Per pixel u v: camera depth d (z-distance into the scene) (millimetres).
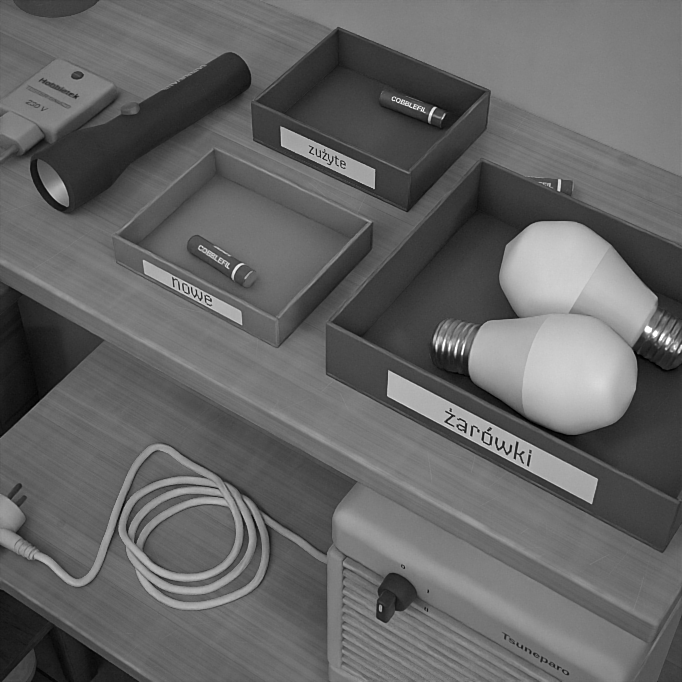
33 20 913
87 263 765
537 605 836
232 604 1104
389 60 850
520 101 854
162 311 742
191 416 1229
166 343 727
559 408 651
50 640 1955
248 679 1061
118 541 1142
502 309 741
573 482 647
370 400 702
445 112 833
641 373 712
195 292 734
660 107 795
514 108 856
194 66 881
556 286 689
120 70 878
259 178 789
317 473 1189
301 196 777
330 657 1016
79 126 837
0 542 1118
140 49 893
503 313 739
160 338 729
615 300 691
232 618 1095
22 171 815
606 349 650
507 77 848
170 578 1114
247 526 1144
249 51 892
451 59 865
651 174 817
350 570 919
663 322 698
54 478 1184
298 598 1108
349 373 699
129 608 1101
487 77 857
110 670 1924
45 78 851
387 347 723
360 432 689
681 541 648
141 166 818
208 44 896
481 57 850
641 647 823
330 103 854
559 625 827
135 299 747
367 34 894
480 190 780
